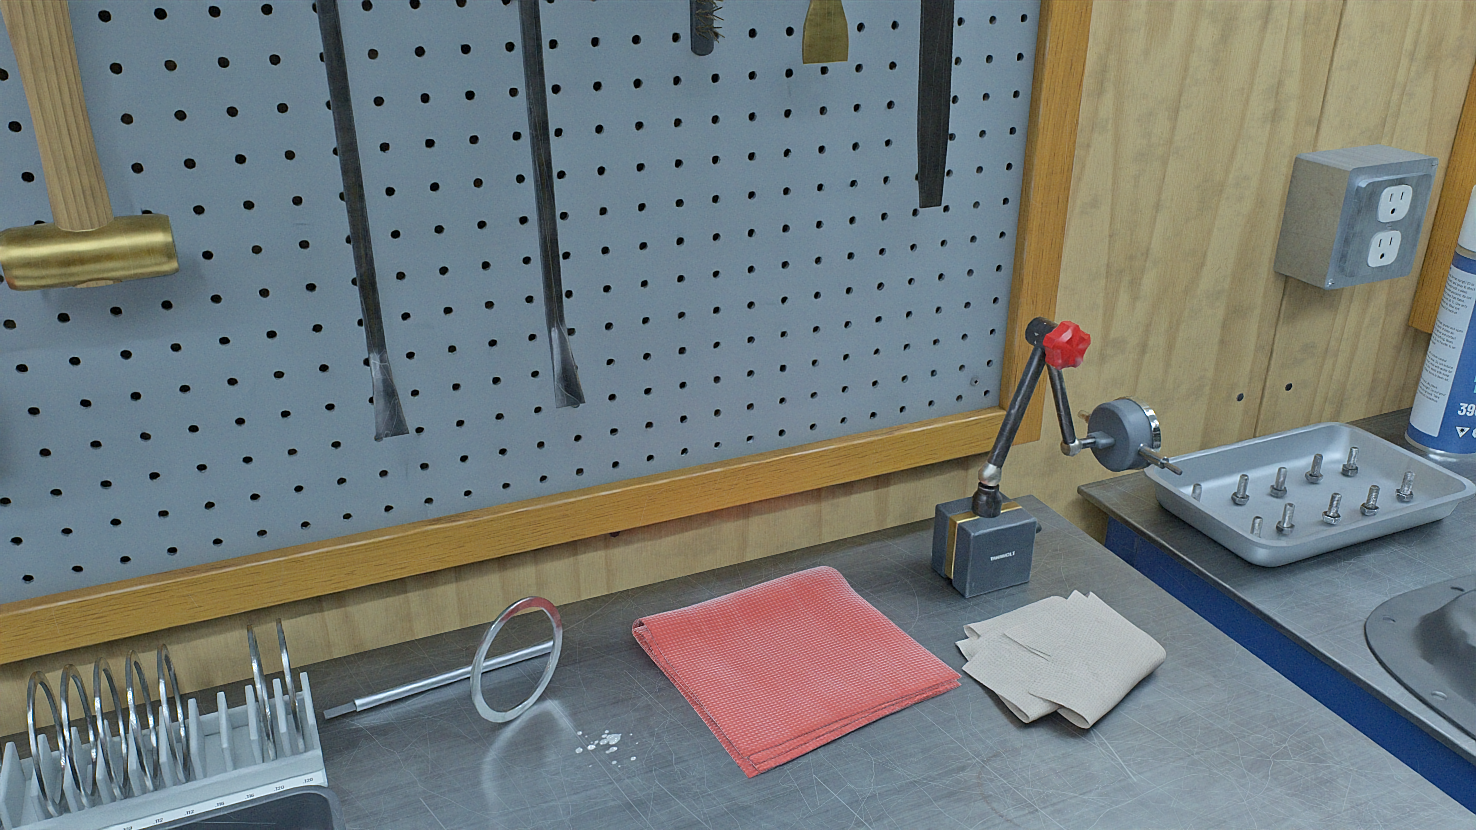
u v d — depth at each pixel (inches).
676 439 32.62
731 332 32.00
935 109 29.38
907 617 33.65
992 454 33.99
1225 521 36.25
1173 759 28.35
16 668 28.52
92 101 23.81
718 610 32.96
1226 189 38.53
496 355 29.49
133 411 26.47
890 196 32.38
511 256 28.65
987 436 36.66
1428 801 27.10
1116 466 35.56
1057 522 38.52
